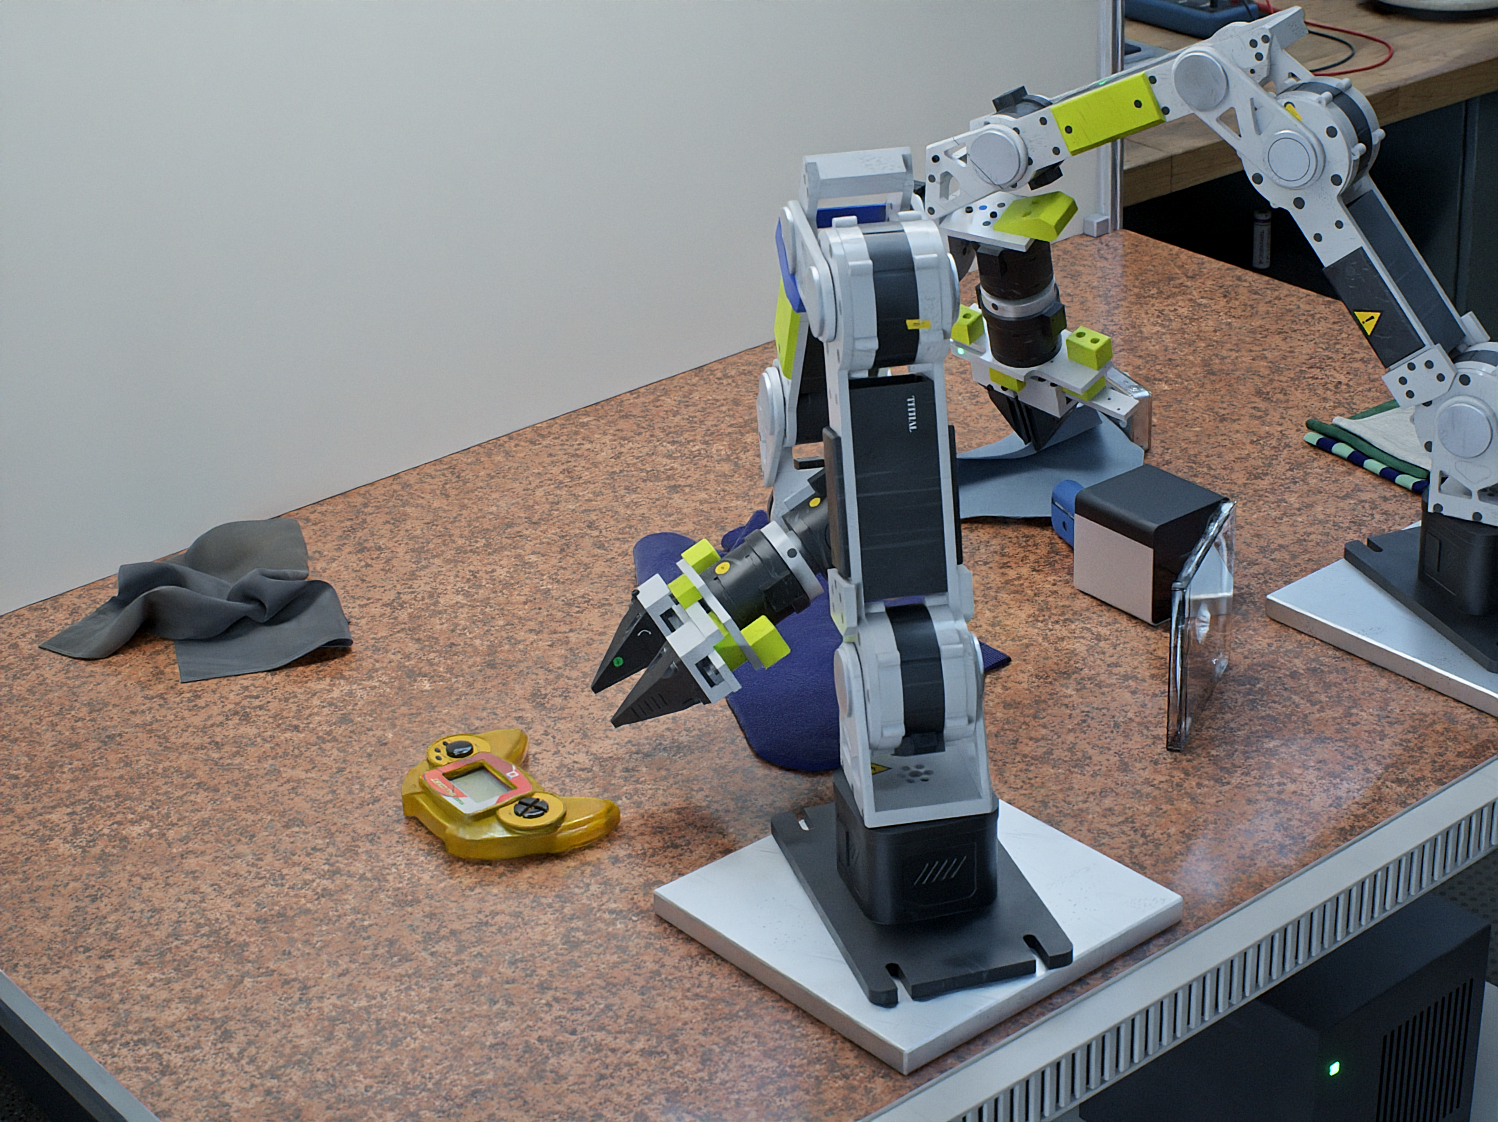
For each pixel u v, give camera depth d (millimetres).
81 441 2181
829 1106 1594
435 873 1830
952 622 1676
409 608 2168
